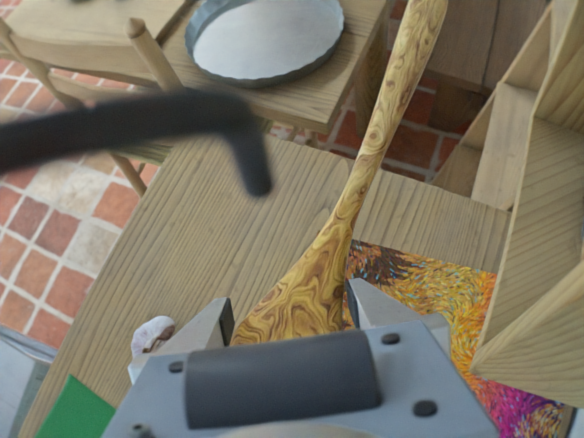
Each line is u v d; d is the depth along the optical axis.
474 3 1.207
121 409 0.121
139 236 0.533
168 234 0.529
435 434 0.091
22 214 1.655
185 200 0.546
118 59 0.672
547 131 0.311
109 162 1.696
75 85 0.822
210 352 0.122
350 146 1.575
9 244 1.603
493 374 0.242
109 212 1.596
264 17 0.819
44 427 0.442
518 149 0.699
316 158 0.546
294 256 0.496
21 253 1.577
